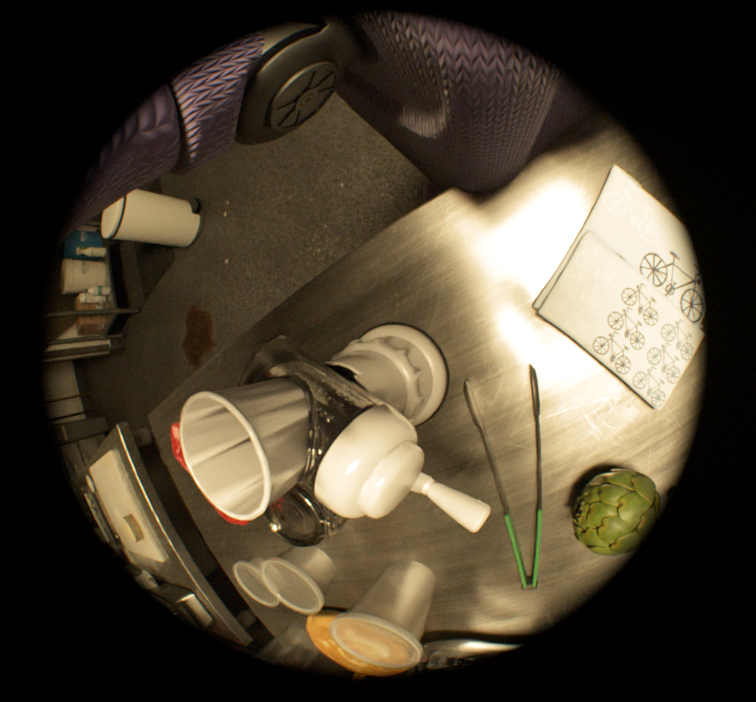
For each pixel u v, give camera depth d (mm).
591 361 285
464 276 334
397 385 271
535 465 316
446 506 239
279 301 1509
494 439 334
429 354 338
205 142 127
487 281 324
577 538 244
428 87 144
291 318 431
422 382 314
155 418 629
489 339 329
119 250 2308
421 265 352
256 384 173
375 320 381
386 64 155
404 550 393
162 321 1986
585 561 289
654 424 254
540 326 305
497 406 331
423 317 357
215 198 1667
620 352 257
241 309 1623
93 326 1903
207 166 1695
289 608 521
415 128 226
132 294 2193
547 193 286
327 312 407
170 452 617
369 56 155
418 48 106
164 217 1477
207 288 1734
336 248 1358
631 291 249
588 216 270
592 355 284
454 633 371
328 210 1358
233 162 1592
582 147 259
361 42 135
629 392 268
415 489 248
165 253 1914
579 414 293
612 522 205
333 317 404
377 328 365
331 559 450
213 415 177
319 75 147
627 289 251
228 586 1109
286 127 179
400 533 393
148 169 119
